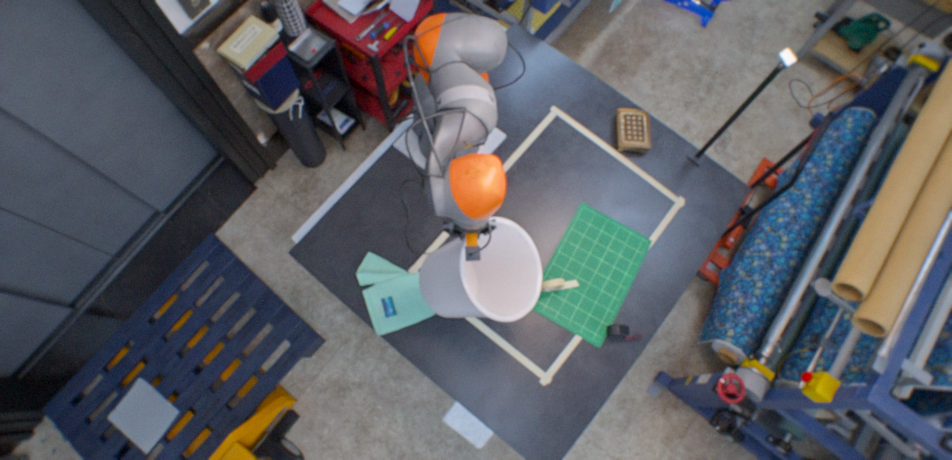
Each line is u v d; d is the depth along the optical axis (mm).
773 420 2288
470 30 1156
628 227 1888
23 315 2270
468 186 999
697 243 1871
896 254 1298
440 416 2432
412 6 2093
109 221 2444
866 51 2869
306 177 2802
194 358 2351
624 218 1901
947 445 1195
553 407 1704
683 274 1836
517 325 1787
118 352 2373
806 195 2290
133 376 2400
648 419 2417
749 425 2082
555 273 1838
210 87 2036
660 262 1850
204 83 1995
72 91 1832
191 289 2450
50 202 2084
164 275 2637
